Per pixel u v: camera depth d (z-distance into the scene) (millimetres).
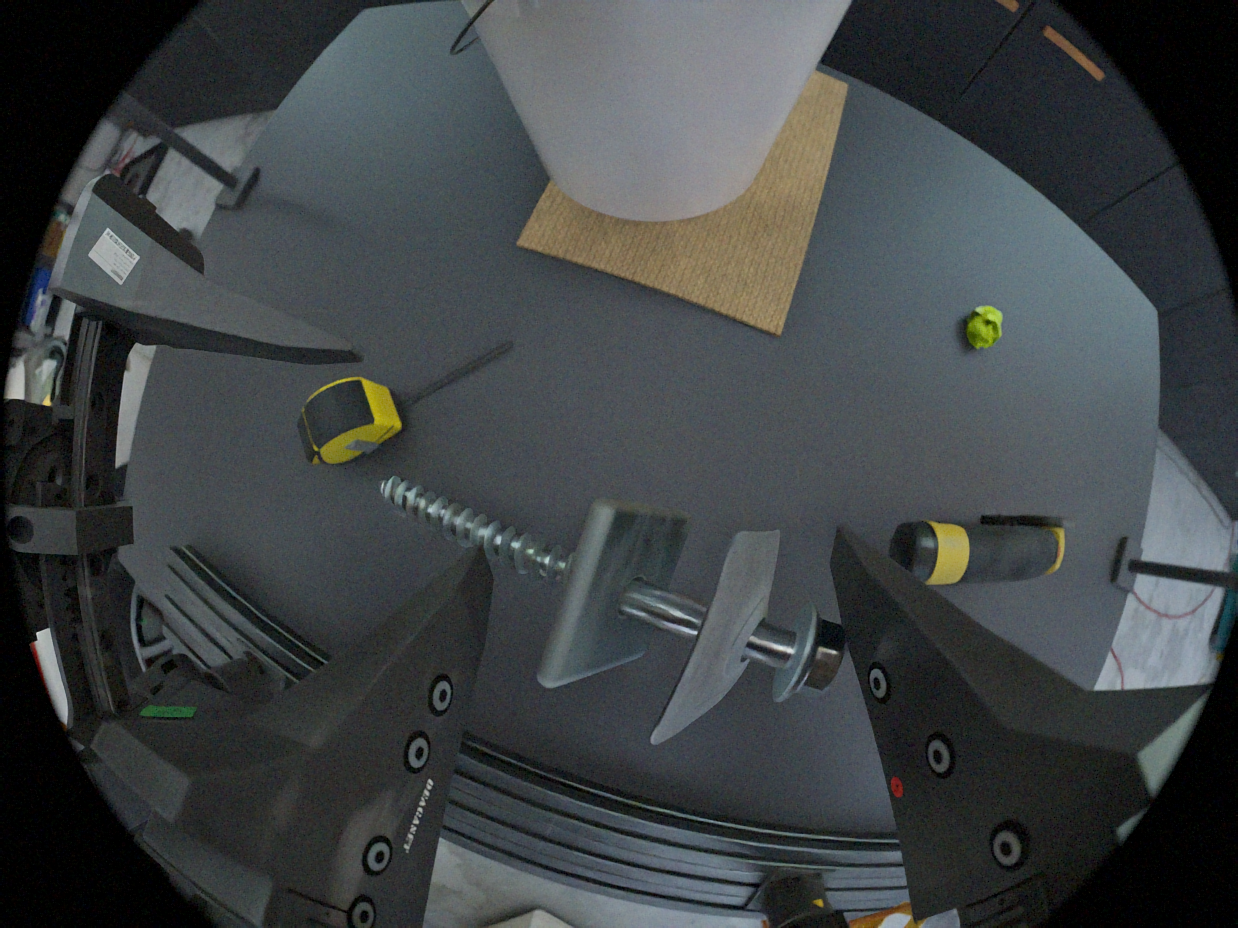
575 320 384
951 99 593
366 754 52
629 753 367
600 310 384
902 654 64
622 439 379
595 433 379
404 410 385
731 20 146
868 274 380
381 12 417
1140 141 330
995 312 353
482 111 398
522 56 192
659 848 322
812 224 379
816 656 78
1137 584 1038
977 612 363
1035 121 501
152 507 391
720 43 163
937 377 374
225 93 1024
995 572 240
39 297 1044
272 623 365
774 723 365
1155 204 416
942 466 370
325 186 400
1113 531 359
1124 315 369
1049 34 285
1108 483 362
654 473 377
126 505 73
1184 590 1016
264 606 381
